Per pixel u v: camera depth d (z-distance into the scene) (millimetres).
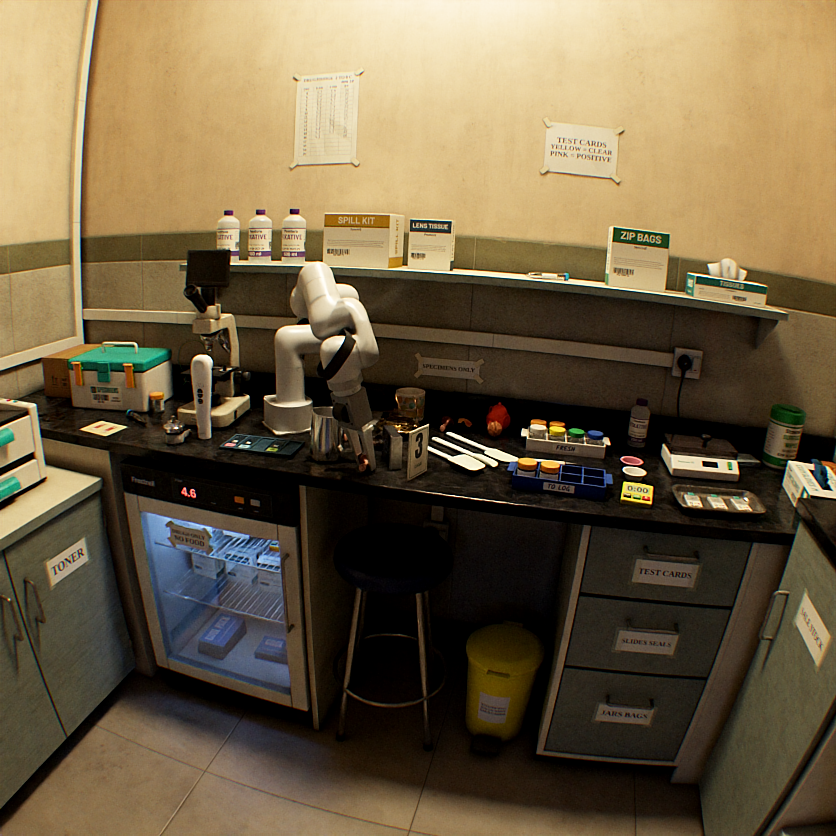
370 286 1834
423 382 1885
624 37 1452
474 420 1831
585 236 1656
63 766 1335
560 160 1606
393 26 1583
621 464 1532
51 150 1761
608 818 1356
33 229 1771
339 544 1578
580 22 1466
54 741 1301
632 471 1453
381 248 1623
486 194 1684
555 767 1553
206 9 1670
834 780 821
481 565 2024
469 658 1607
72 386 1725
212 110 1777
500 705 1593
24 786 1218
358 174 1746
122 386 1716
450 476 1411
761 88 1398
